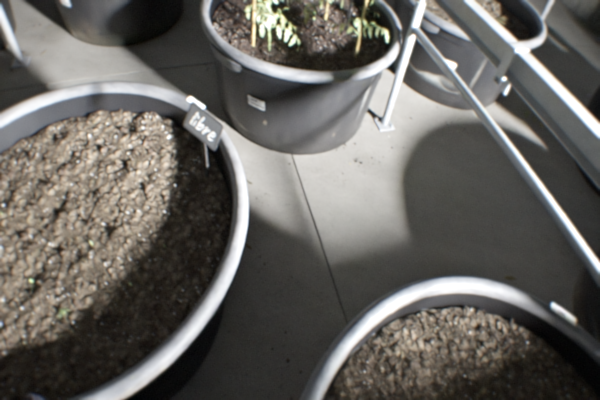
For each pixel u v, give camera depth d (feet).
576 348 2.345
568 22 8.851
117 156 3.078
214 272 2.552
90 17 5.337
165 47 5.905
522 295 2.440
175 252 2.593
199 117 2.586
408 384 2.216
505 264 4.124
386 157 4.931
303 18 4.765
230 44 4.228
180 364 2.532
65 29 5.985
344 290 3.728
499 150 5.327
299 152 4.695
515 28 5.664
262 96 4.102
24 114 3.021
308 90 3.923
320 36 4.511
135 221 2.729
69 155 3.038
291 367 3.227
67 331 2.181
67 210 2.697
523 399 2.244
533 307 2.416
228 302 3.517
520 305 2.447
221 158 3.064
